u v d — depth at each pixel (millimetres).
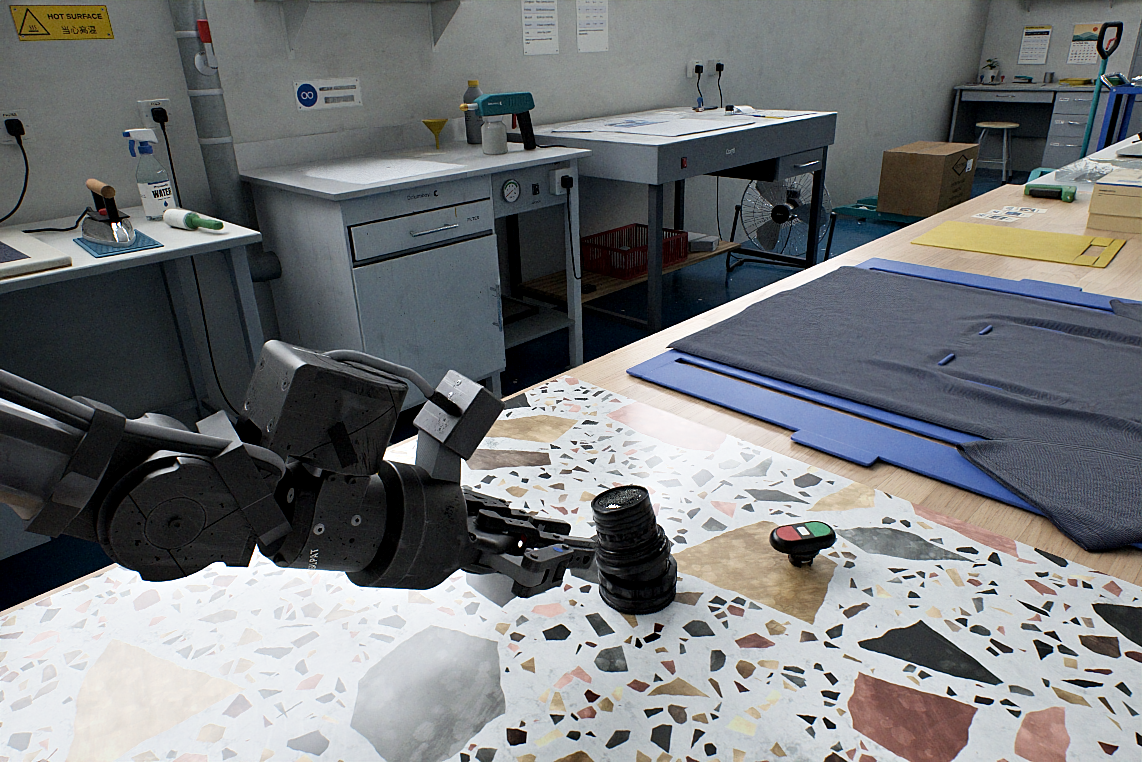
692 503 729
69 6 2157
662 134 2926
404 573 438
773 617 584
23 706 529
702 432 859
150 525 342
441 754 481
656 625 580
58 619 610
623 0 3645
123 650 575
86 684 545
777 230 4141
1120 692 507
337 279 2350
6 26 2075
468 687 531
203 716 515
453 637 576
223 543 366
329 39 2704
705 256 3865
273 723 508
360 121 2867
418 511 436
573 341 3079
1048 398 880
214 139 2357
